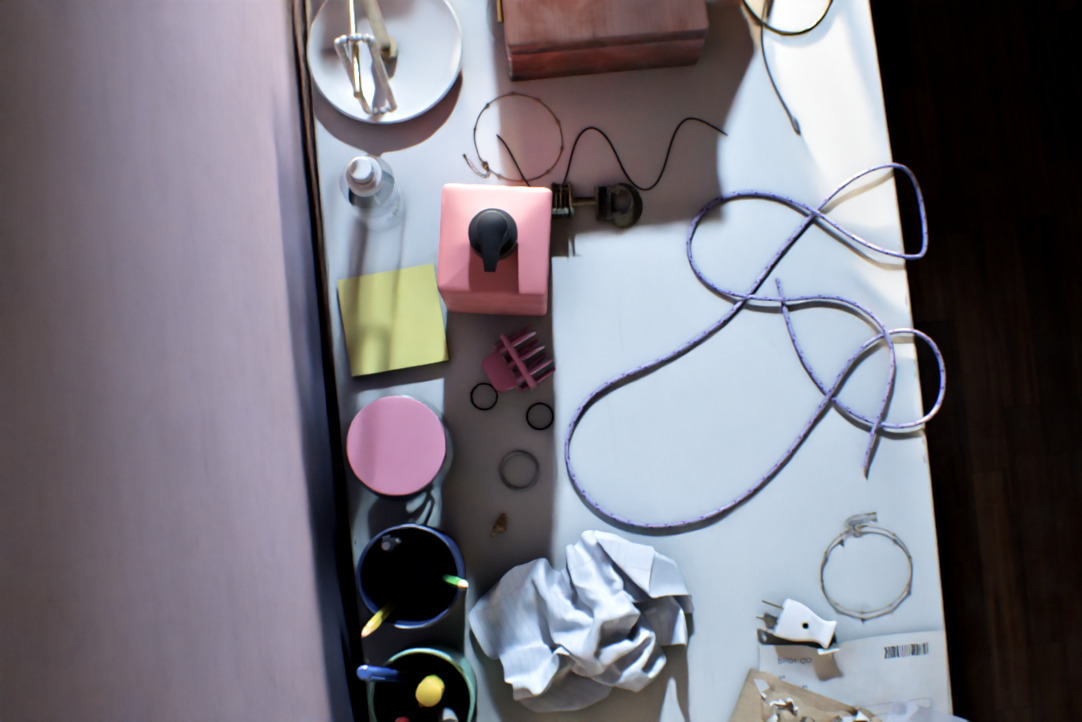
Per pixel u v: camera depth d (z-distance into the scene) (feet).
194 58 2.894
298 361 3.920
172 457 2.421
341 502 4.495
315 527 3.917
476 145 4.268
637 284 4.239
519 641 4.155
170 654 2.261
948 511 6.613
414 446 3.920
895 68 6.764
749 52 4.291
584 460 4.202
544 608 4.153
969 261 6.698
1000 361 6.664
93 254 2.064
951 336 6.672
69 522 1.833
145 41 2.483
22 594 1.627
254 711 2.848
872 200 4.259
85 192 2.048
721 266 4.244
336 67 4.258
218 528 2.718
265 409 3.349
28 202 1.788
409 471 3.915
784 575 4.179
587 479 4.198
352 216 4.252
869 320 4.233
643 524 4.174
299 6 4.594
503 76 4.283
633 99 4.279
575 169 4.263
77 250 1.986
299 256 4.124
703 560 4.182
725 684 4.156
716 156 4.267
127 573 2.074
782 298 4.214
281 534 3.386
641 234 4.250
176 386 2.502
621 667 4.053
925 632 4.144
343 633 4.224
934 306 6.682
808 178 4.263
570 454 4.203
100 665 1.891
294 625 3.422
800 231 4.242
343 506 4.532
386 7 4.272
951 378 6.658
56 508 1.787
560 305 4.234
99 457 1.999
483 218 3.646
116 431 2.098
